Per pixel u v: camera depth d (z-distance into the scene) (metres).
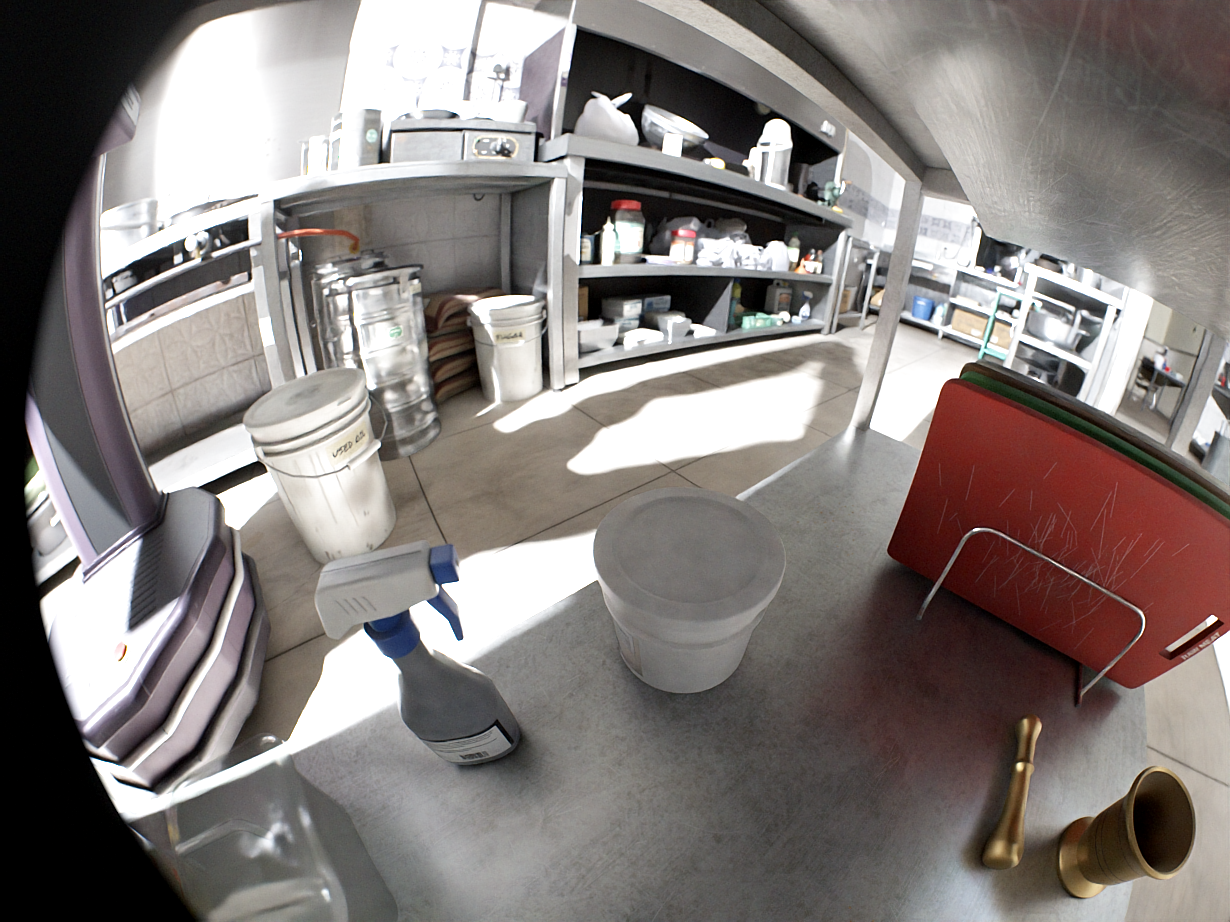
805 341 2.737
